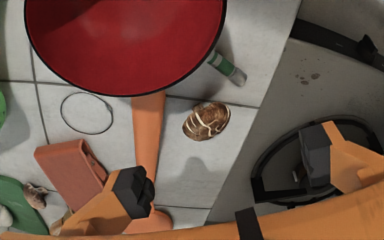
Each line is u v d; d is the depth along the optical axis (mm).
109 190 107
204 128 248
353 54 300
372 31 338
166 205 397
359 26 336
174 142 303
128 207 111
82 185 319
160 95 235
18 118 272
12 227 490
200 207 403
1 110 223
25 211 409
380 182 53
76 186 321
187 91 256
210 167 336
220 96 261
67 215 380
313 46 267
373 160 68
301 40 268
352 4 311
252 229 57
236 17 205
